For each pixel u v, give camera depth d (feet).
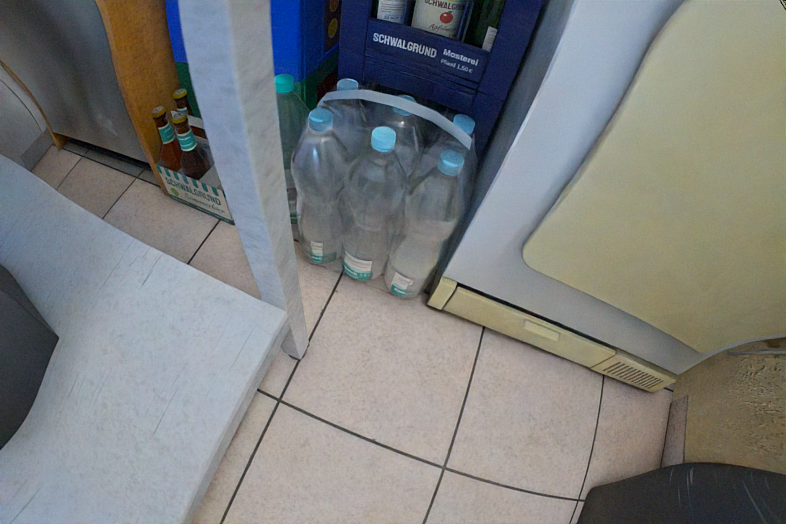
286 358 1.977
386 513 1.601
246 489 1.593
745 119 0.545
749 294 0.888
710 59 0.499
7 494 0.777
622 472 1.705
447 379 2.000
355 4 1.407
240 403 1.164
